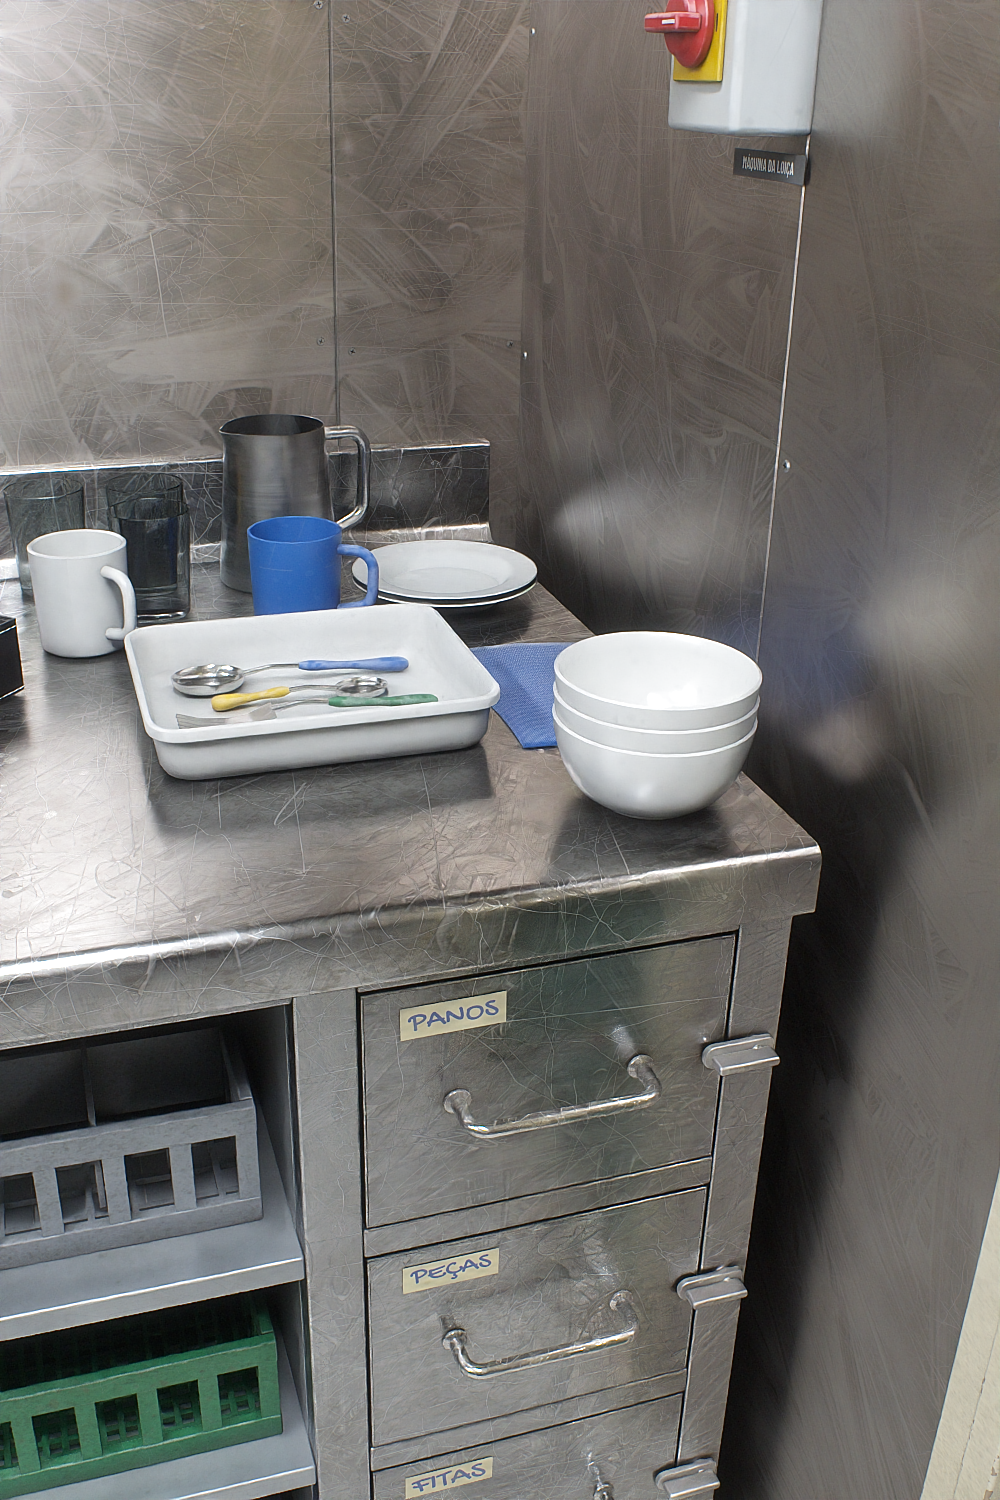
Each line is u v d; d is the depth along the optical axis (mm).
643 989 955
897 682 883
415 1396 1051
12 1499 1022
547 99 1316
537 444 1451
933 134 781
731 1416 1255
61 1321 926
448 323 1433
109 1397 1011
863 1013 968
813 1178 1062
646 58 1112
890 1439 988
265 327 1379
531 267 1408
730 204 1012
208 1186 1027
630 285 1192
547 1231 1021
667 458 1162
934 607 837
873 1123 970
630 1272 1066
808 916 1026
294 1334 1081
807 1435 1114
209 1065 1056
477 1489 1117
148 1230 970
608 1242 1045
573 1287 1054
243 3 1256
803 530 969
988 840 813
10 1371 1126
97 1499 1025
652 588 1219
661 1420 1151
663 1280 1081
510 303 1443
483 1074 943
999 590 778
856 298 874
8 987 782
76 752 1026
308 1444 1073
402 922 844
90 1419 1015
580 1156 1000
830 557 940
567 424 1365
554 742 1053
